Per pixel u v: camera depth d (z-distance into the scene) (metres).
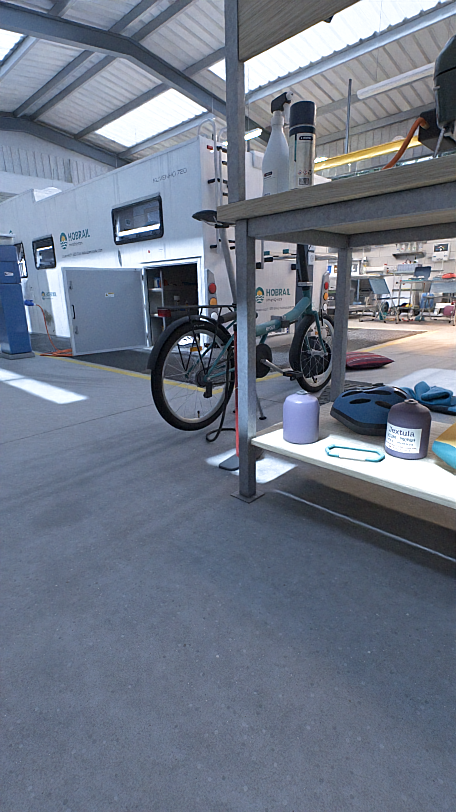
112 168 12.340
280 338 4.957
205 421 1.870
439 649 0.738
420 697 0.654
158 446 1.738
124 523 1.166
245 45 0.919
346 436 1.241
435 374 2.985
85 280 4.154
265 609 0.841
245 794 0.534
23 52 7.142
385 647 0.745
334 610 0.834
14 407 2.398
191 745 0.593
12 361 4.057
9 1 5.994
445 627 0.785
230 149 1.005
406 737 0.596
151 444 1.763
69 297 4.083
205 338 4.122
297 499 1.274
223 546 1.050
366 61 7.484
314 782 0.545
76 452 1.696
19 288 4.096
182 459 1.598
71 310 4.121
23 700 0.665
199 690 0.674
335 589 0.891
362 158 7.891
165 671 0.709
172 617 0.826
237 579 0.930
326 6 0.782
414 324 6.769
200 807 0.522
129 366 3.631
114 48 6.995
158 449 1.705
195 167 3.714
